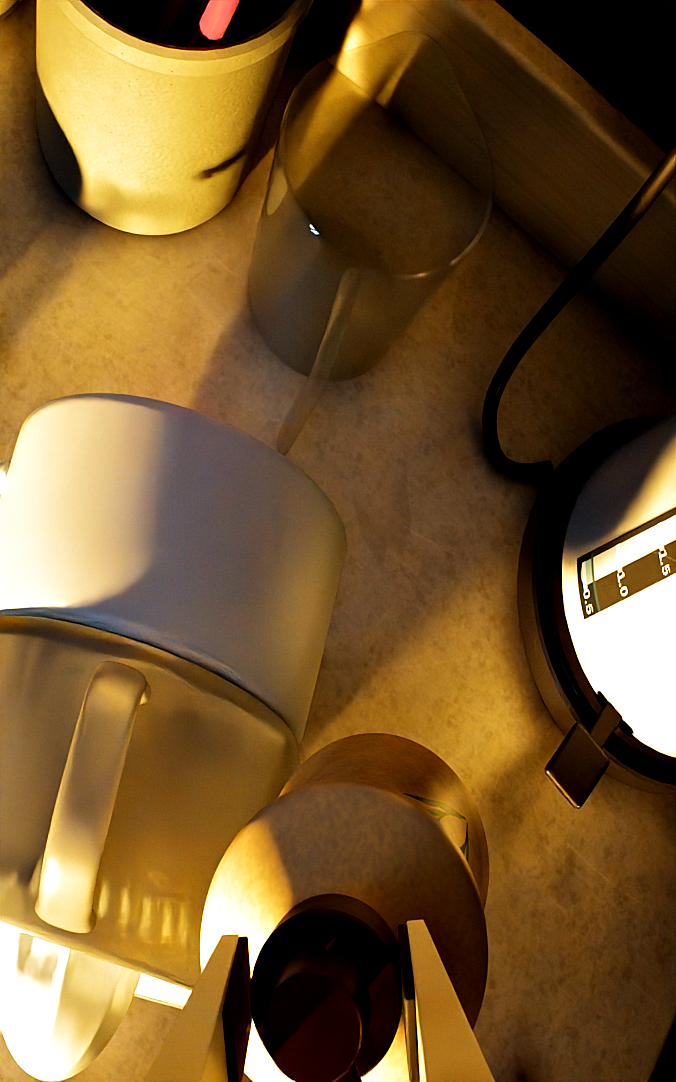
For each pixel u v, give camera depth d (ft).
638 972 1.924
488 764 1.937
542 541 1.982
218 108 1.673
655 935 1.947
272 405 1.980
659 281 2.075
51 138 1.859
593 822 1.964
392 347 2.067
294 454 1.971
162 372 1.941
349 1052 0.654
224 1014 0.652
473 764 1.930
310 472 1.971
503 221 2.195
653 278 2.079
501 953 1.869
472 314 2.128
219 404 1.955
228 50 1.542
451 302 2.122
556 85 1.896
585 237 2.110
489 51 1.912
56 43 1.632
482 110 2.027
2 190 1.938
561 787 1.821
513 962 1.870
